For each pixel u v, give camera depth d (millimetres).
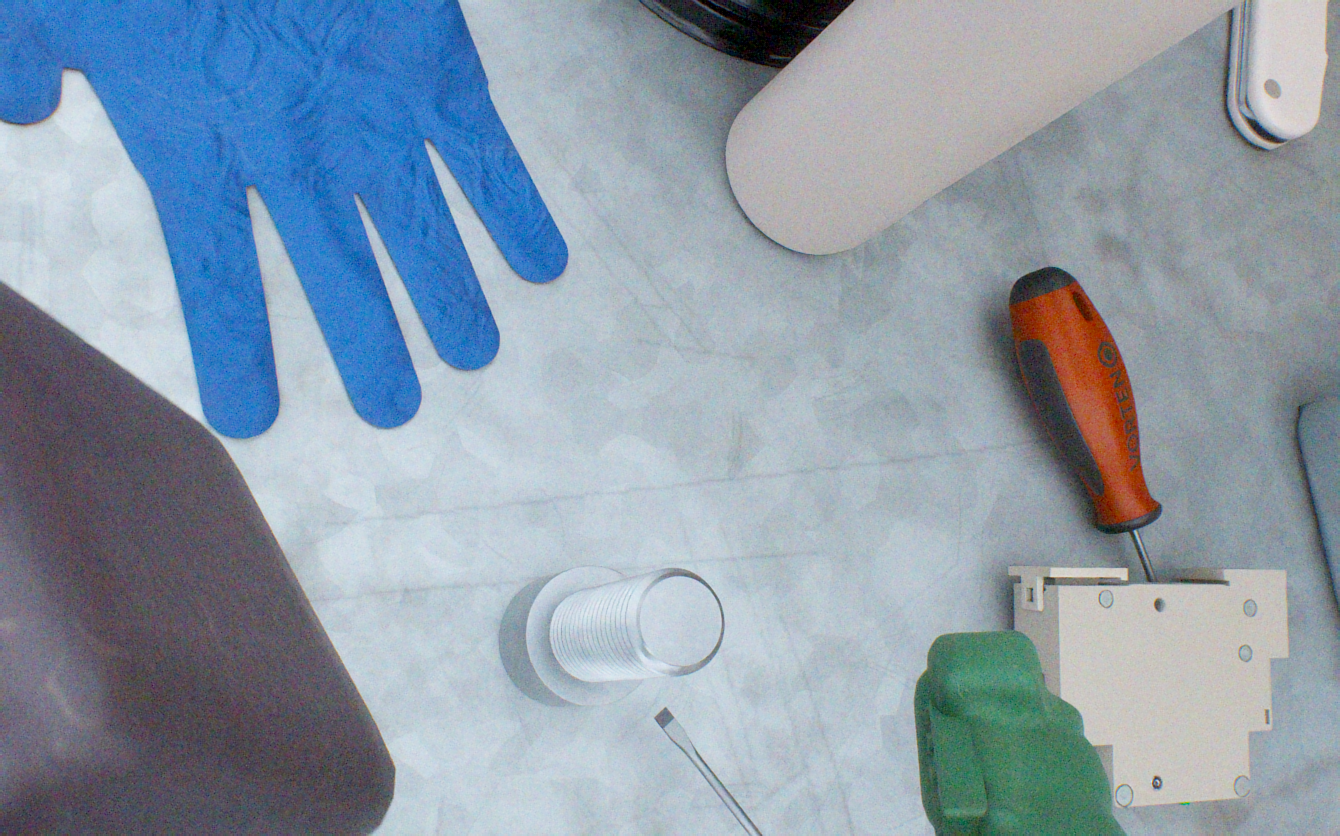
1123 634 313
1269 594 332
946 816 149
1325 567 380
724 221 322
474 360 284
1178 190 392
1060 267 365
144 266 262
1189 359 377
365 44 291
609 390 298
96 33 267
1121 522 334
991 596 328
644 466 297
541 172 304
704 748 287
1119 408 328
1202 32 414
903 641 315
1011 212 362
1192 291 384
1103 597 312
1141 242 380
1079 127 381
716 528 301
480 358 285
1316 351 401
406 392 276
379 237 284
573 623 246
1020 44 231
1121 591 315
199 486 52
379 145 287
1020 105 246
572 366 296
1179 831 335
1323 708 366
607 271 305
